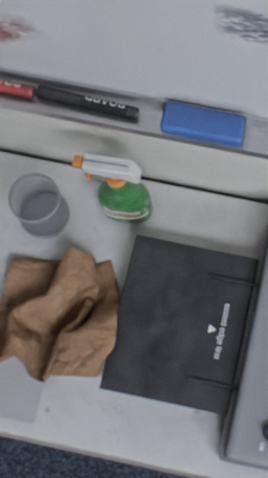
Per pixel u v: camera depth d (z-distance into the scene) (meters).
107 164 1.481
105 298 1.637
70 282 1.605
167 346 1.575
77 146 1.655
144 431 1.587
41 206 1.695
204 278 1.606
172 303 1.595
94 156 1.484
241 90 1.270
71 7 1.148
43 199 1.698
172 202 1.696
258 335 1.529
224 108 1.338
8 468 2.303
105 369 1.566
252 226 1.682
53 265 1.655
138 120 1.360
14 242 1.680
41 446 2.316
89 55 1.266
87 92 1.373
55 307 1.600
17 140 1.691
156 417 1.593
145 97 1.350
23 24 1.220
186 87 1.298
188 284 1.603
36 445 2.317
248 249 1.670
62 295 1.601
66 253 1.619
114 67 1.285
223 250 1.670
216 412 1.544
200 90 1.298
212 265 1.612
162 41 1.183
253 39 1.129
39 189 1.686
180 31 1.148
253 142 1.348
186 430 1.586
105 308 1.605
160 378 1.561
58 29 1.212
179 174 1.682
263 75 1.214
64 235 1.682
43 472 2.299
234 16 1.084
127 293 1.601
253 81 1.236
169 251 1.620
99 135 1.580
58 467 2.302
